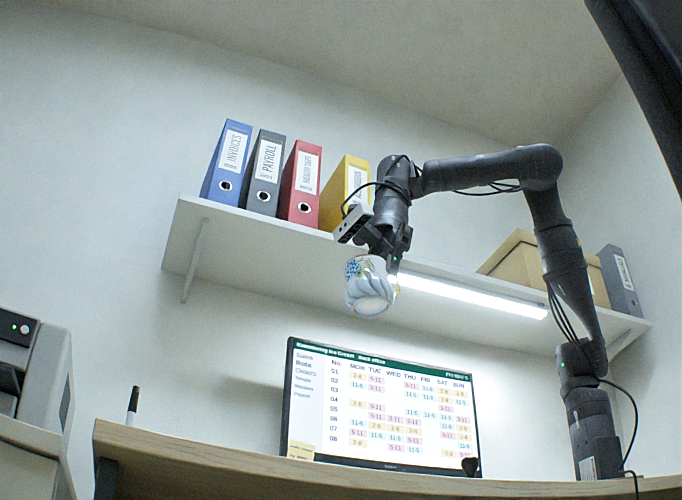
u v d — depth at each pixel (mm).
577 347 1060
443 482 708
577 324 1730
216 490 690
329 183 1717
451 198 2226
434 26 2200
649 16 347
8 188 1468
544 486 758
